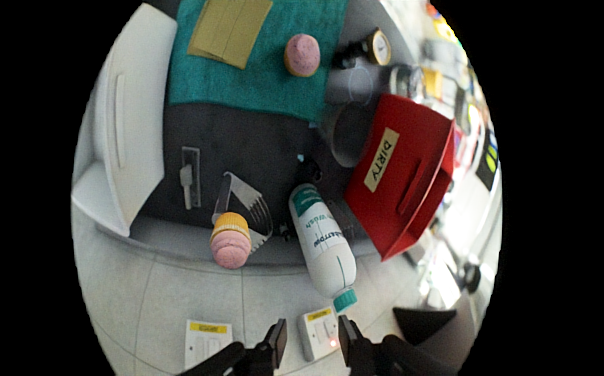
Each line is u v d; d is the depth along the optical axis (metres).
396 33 0.117
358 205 0.306
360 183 0.302
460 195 3.093
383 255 0.222
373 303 0.338
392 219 0.210
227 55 0.132
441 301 0.236
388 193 0.222
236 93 0.177
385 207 0.228
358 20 0.119
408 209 0.175
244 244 0.154
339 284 0.163
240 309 0.231
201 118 0.180
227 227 0.147
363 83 0.203
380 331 0.264
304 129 0.243
